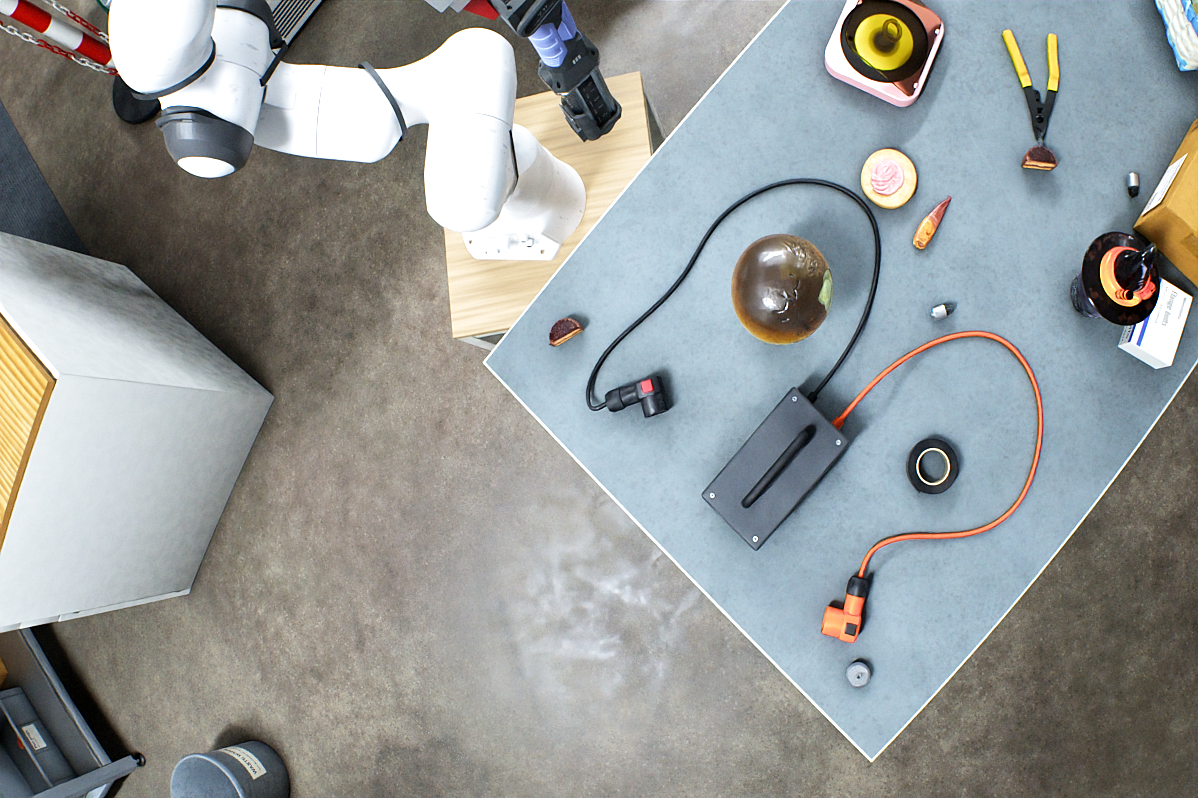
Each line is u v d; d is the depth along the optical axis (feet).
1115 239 2.761
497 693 6.269
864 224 3.338
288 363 6.755
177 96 2.418
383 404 6.546
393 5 6.689
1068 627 5.405
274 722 6.695
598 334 3.557
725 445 3.429
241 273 6.901
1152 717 5.222
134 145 7.285
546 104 4.330
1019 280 3.195
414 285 6.525
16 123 7.791
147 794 7.022
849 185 3.355
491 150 3.105
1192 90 3.030
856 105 3.357
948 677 3.209
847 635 3.186
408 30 6.643
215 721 6.837
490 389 6.358
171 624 6.967
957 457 3.230
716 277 3.460
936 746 5.573
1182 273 3.037
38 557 4.801
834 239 3.362
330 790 6.562
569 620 6.169
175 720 6.943
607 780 6.067
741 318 2.943
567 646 6.166
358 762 6.509
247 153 2.693
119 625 7.119
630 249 3.540
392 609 6.476
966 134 3.256
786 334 2.878
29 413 4.289
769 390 3.399
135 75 2.180
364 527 6.549
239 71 2.556
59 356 4.508
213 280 6.969
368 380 6.583
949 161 3.269
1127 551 5.330
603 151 4.254
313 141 2.947
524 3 2.008
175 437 5.738
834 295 3.356
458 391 6.413
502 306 4.339
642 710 6.031
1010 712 5.468
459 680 6.338
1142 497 5.319
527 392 3.614
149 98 2.308
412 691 6.420
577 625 6.155
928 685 3.219
